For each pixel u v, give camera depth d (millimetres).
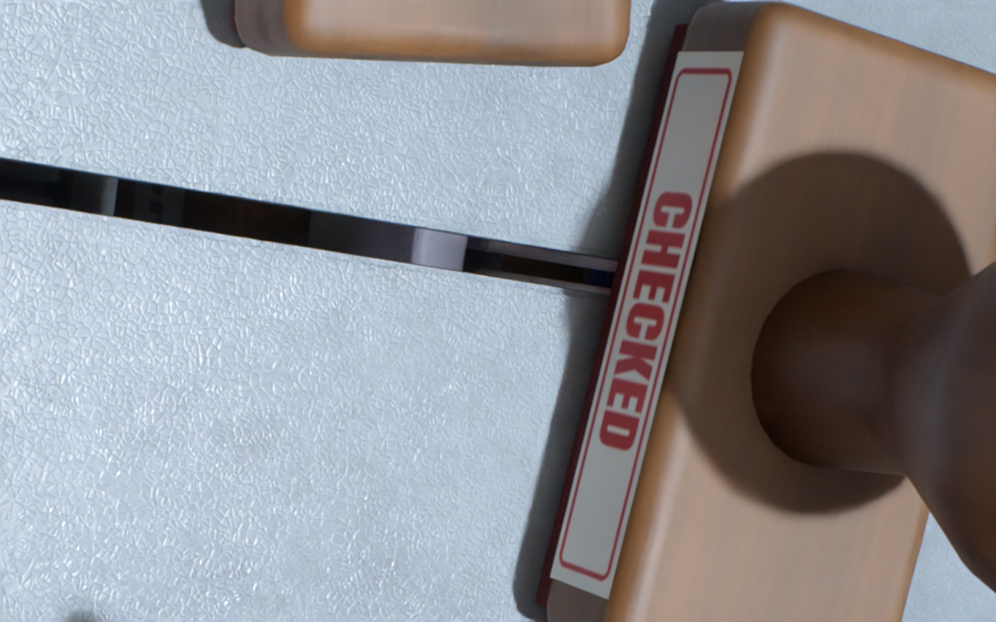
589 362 236
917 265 227
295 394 224
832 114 220
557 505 238
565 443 237
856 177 223
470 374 231
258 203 739
